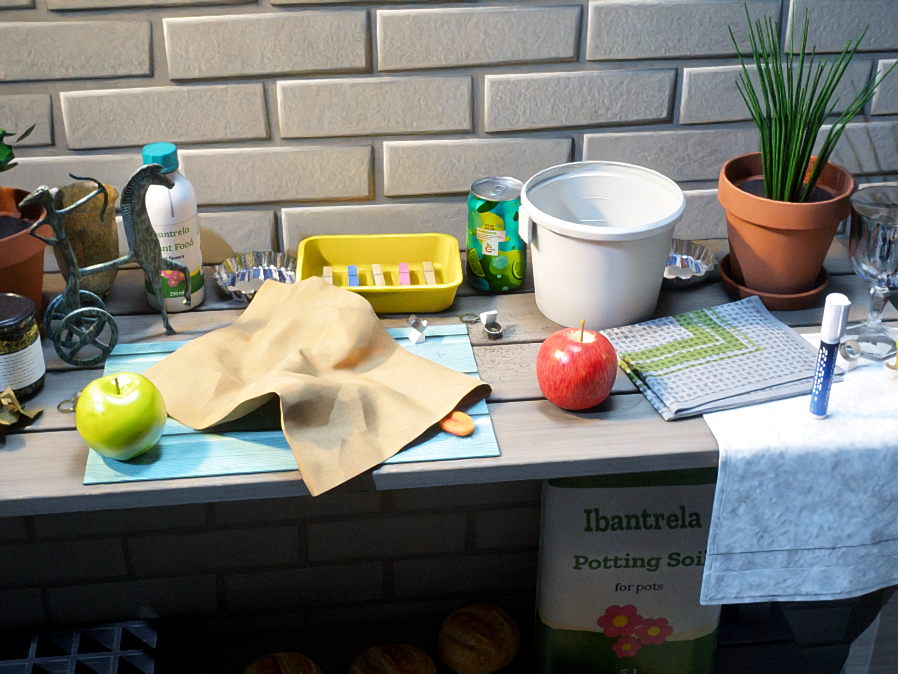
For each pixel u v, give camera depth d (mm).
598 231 1303
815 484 1236
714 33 1450
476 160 1492
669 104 1486
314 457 1158
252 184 1475
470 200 1418
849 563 1286
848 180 1399
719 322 1387
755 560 1276
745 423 1239
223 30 1383
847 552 1279
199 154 1449
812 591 1299
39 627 1764
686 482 1564
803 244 1377
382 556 1773
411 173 1491
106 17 1364
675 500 1565
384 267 1496
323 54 1408
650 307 1396
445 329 1385
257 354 1310
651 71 1464
